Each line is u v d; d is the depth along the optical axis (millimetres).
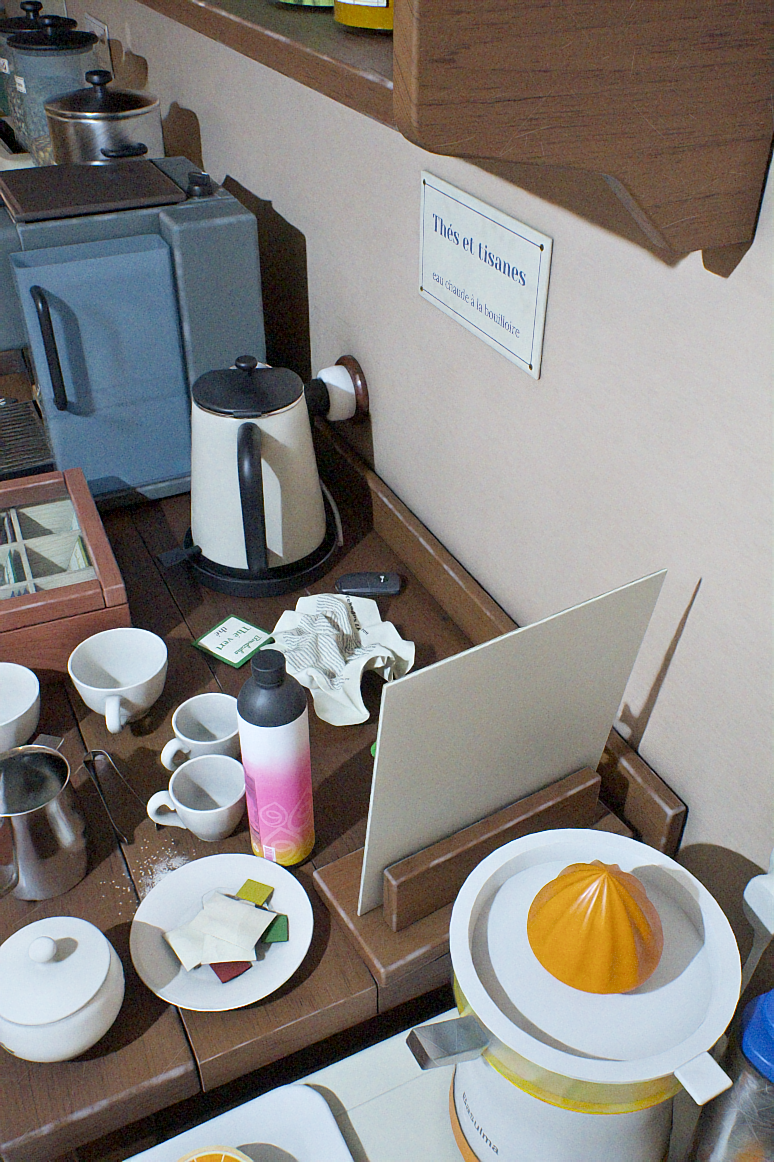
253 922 794
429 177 958
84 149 1400
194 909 822
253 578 1158
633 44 519
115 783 937
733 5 532
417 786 716
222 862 847
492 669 670
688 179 579
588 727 808
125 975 782
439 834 783
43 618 998
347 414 1251
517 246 854
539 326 856
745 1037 592
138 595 1164
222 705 962
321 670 1013
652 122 548
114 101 1396
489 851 801
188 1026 750
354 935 790
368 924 795
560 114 522
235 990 759
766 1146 618
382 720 636
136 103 1404
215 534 1140
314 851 878
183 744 913
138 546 1242
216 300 1202
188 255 1159
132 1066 725
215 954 775
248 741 777
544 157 531
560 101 518
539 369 878
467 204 909
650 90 537
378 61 552
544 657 698
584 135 534
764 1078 587
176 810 860
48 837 806
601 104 529
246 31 661
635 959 581
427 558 1148
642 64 527
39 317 1094
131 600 1156
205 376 1113
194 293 1186
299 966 790
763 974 816
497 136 513
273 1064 800
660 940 606
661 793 854
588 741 825
